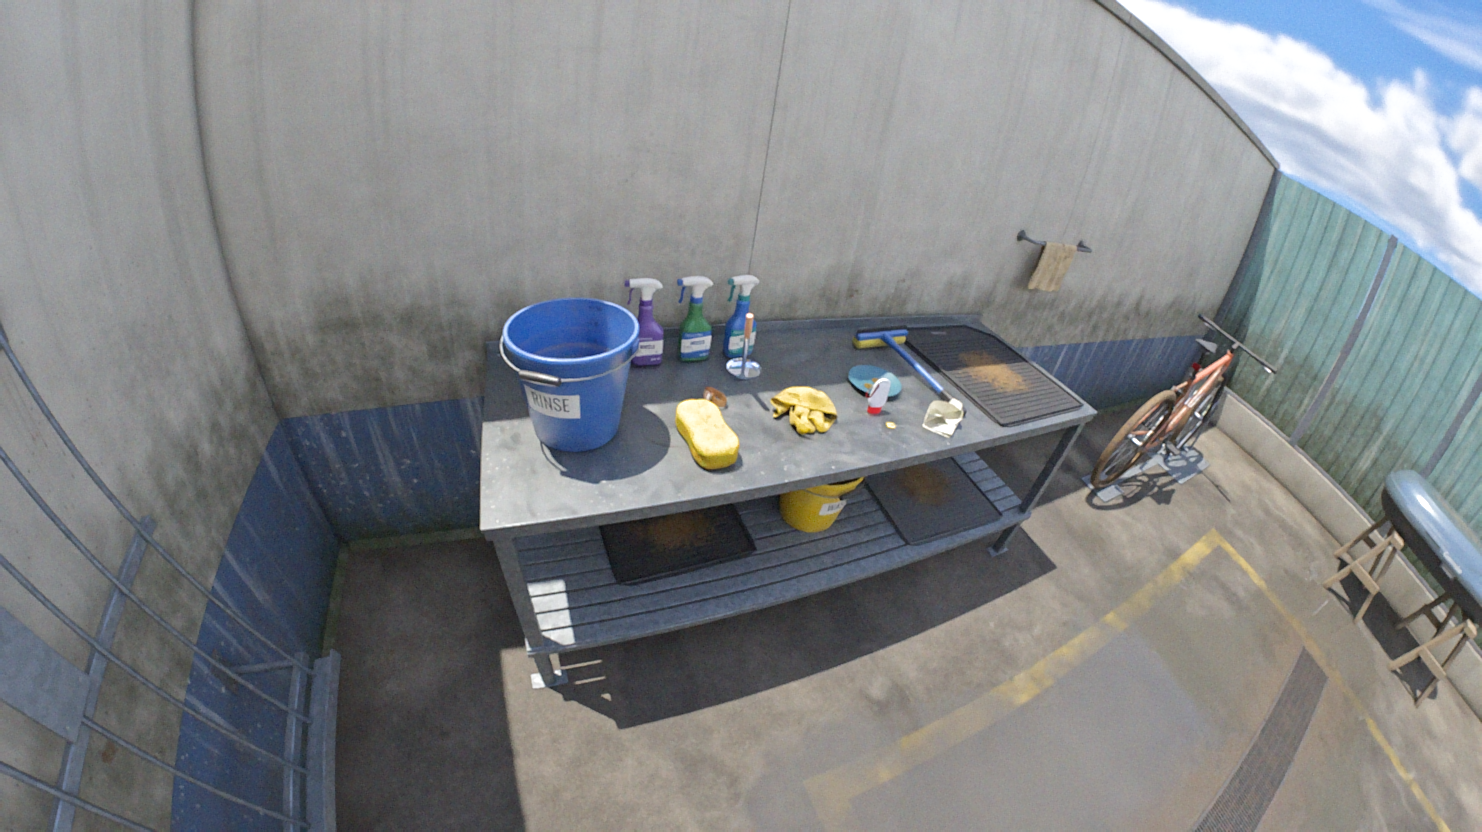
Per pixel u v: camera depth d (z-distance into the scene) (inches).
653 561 58.35
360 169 38.37
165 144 23.70
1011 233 71.62
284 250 39.02
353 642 50.98
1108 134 66.18
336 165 37.13
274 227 37.34
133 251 21.92
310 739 26.08
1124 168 71.96
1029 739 51.15
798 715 53.91
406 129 38.18
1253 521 89.49
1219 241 100.49
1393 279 62.78
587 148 45.78
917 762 49.29
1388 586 62.81
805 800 45.33
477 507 66.88
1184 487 98.58
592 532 60.93
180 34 21.07
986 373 64.35
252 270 38.37
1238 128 77.49
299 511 50.19
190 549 27.68
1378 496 70.86
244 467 39.03
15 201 8.87
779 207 56.79
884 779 47.57
